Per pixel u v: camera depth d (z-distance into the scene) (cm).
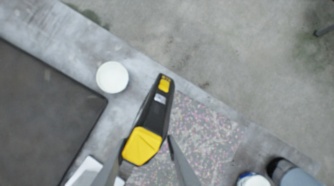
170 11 136.7
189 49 137.4
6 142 46.5
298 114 144.3
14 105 46.9
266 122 141.8
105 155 49.1
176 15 137.0
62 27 48.7
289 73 144.3
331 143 146.4
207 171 50.9
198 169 50.8
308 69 145.8
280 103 143.1
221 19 140.1
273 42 143.6
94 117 48.6
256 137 52.9
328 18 148.2
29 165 46.9
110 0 132.9
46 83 47.7
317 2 147.5
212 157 51.1
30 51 47.8
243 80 140.8
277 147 53.4
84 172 45.6
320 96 146.3
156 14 135.7
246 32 141.7
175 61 136.3
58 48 48.5
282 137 142.8
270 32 143.5
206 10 139.2
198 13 138.6
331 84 147.3
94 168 47.7
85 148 48.6
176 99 50.6
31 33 47.9
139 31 134.3
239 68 140.7
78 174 47.3
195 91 51.5
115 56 49.8
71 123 48.0
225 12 140.5
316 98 145.9
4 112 46.6
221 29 140.0
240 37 141.2
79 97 48.3
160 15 136.0
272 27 143.7
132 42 133.7
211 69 138.7
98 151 48.9
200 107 51.1
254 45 142.1
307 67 145.7
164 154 50.0
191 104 50.9
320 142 145.6
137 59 50.3
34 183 47.0
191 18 138.0
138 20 134.4
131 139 12.4
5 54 46.9
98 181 9.2
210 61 138.7
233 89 139.9
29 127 47.1
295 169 46.5
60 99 47.9
